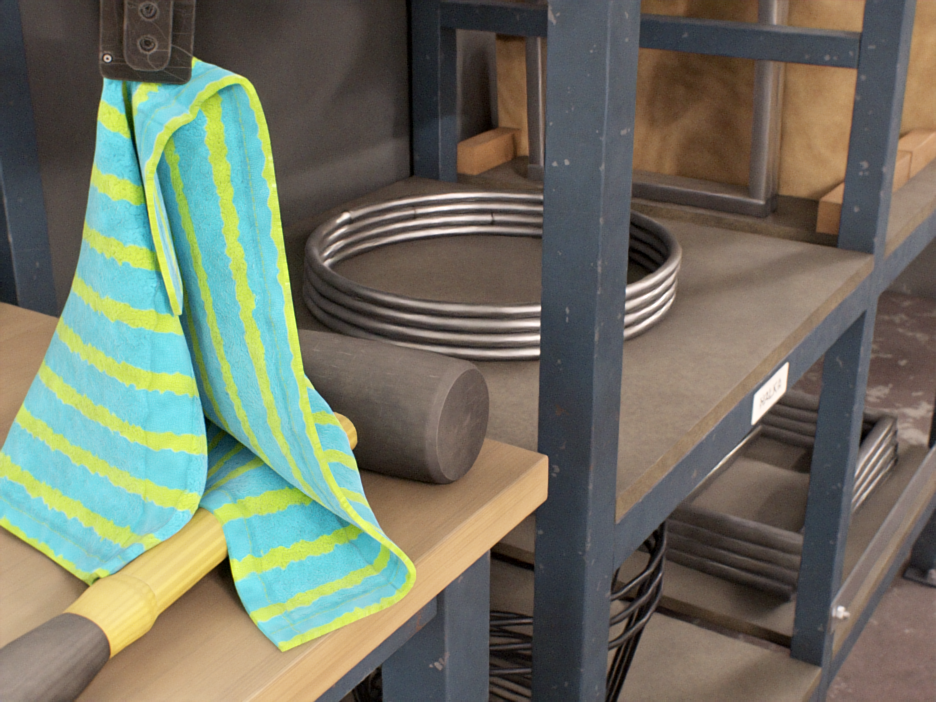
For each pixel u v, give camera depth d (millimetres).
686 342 1121
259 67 1350
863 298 1334
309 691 485
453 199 1377
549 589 874
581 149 752
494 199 1382
